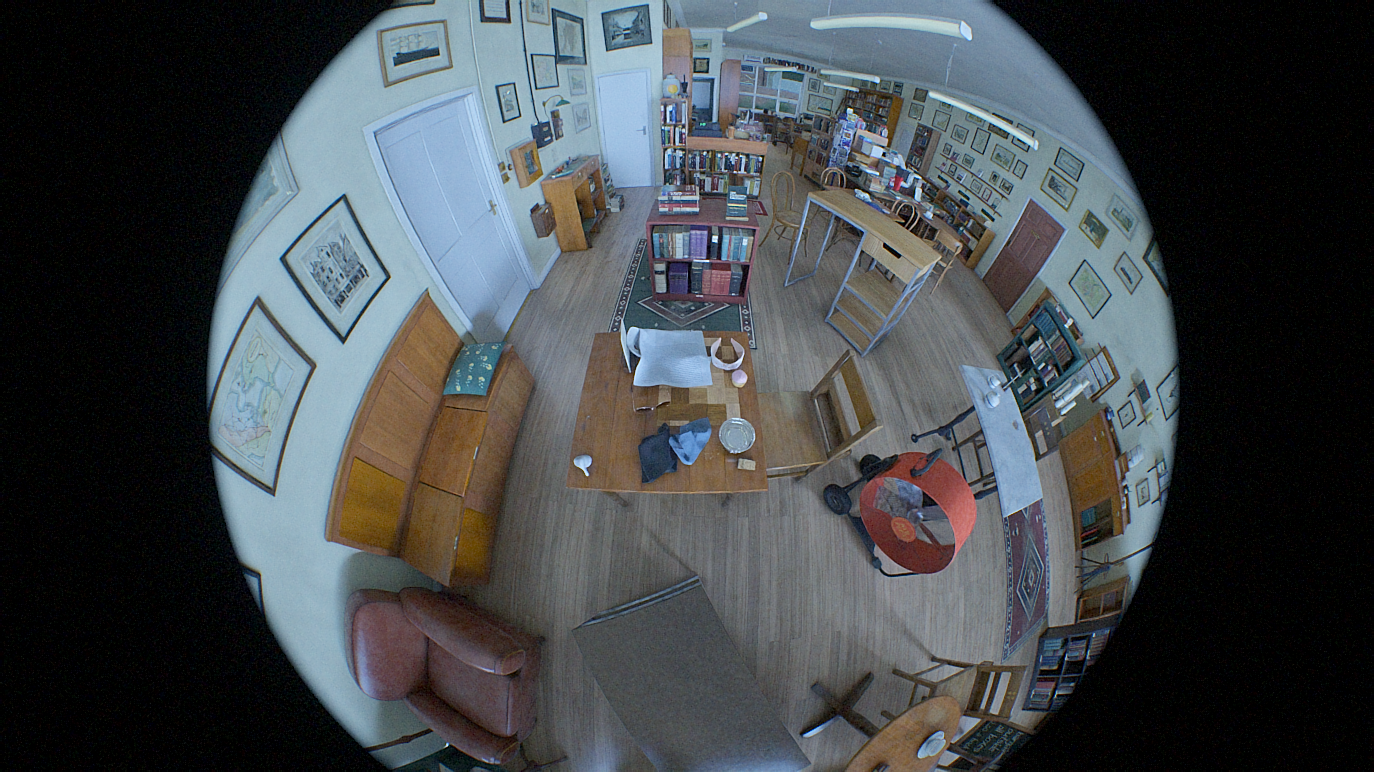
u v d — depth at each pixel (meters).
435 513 1.025
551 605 1.210
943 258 2.545
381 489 0.836
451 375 1.357
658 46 1.990
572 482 0.911
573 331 2.260
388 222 0.756
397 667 0.366
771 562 1.395
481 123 1.107
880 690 0.841
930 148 3.507
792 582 1.326
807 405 1.404
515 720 0.529
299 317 0.347
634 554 1.415
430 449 1.209
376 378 0.848
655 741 0.561
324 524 0.419
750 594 1.300
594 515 1.521
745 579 1.347
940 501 0.848
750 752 0.516
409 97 0.432
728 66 4.042
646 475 0.933
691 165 3.371
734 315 2.361
